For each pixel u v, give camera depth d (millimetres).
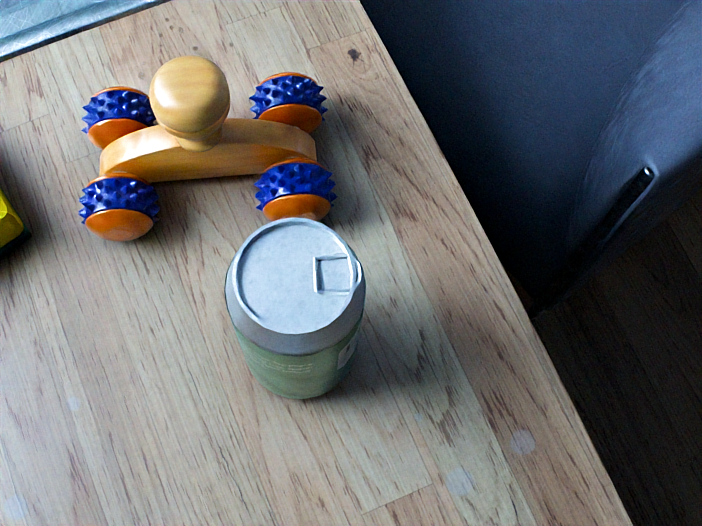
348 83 514
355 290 336
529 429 440
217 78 396
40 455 426
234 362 449
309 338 333
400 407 443
